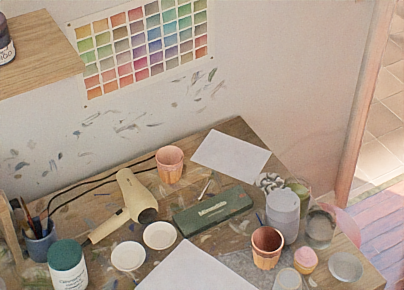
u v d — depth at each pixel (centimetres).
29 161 183.4
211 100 208.0
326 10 210.3
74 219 185.6
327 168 273.9
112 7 165.1
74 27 162.9
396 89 360.0
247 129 211.3
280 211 170.0
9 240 166.9
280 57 212.8
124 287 170.5
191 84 198.5
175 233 179.9
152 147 207.1
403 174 316.6
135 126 197.0
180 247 179.0
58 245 163.8
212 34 189.5
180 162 188.5
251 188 193.9
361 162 321.8
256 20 196.1
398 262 282.1
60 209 187.9
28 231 167.5
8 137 174.3
